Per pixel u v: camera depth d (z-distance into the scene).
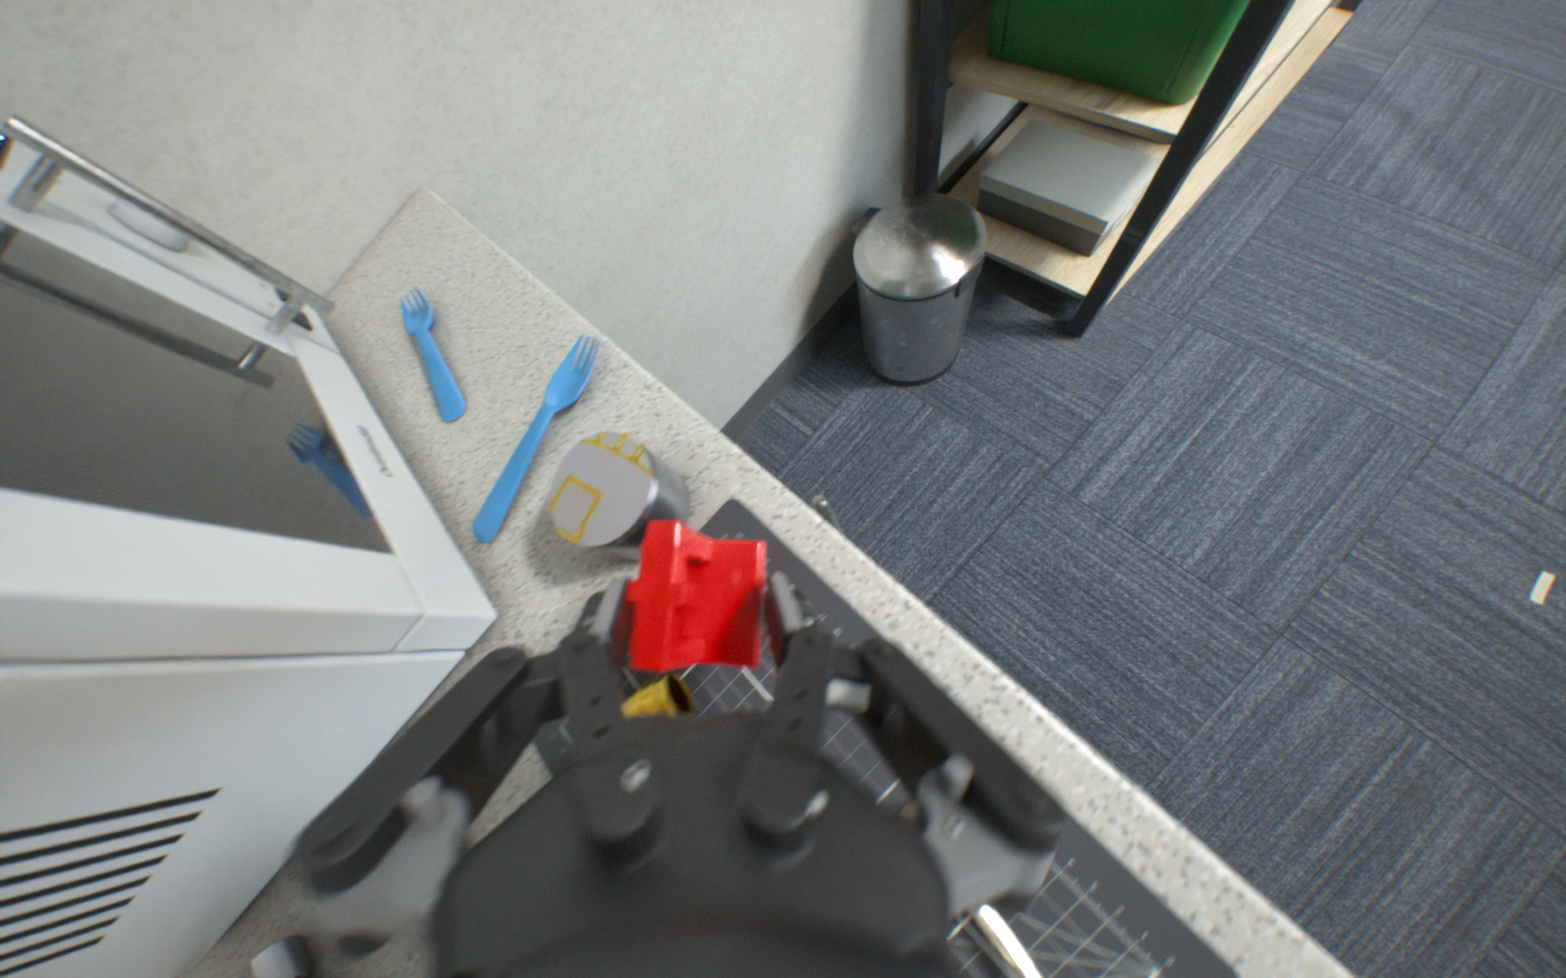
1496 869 0.631
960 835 0.082
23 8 0.256
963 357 1.146
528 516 0.296
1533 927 0.596
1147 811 0.163
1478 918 0.623
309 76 0.370
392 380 0.387
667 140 0.622
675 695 0.226
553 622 0.269
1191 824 0.781
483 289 0.379
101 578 0.127
